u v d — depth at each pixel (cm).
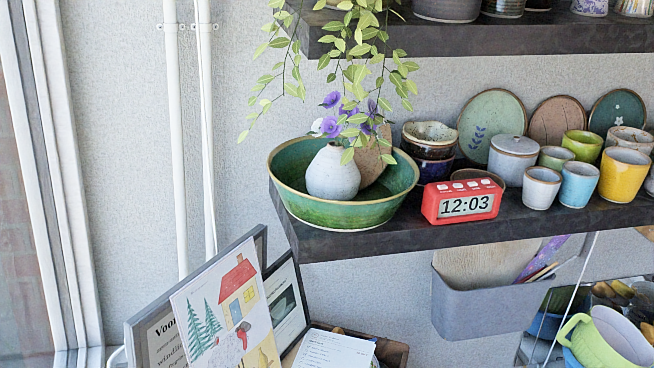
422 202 112.6
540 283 144.0
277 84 117.4
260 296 115.2
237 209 127.8
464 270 144.9
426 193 110.7
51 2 94.9
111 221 121.2
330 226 105.9
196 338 101.1
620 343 168.1
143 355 94.7
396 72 88.2
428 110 129.3
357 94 85.2
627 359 165.4
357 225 105.8
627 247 166.7
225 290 106.6
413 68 86.6
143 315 92.4
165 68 110.2
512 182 125.2
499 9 98.8
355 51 83.3
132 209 121.2
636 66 138.9
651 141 131.1
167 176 120.0
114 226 121.9
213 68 112.5
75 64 105.6
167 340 99.2
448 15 93.0
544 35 98.2
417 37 92.3
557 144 139.7
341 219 104.1
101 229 121.4
